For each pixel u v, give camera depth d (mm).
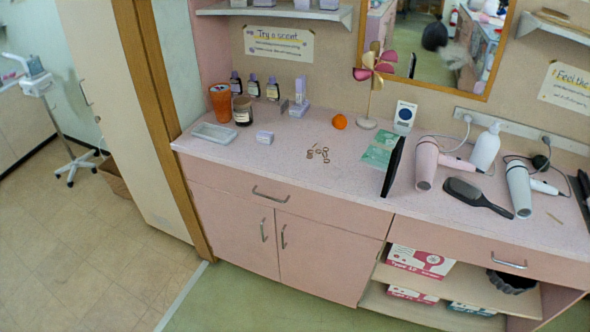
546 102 773
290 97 1230
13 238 1645
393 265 1107
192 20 932
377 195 800
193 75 1051
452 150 914
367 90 1065
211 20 1021
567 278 654
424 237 813
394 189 815
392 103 1054
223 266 1566
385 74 984
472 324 1125
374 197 795
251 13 856
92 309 1315
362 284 1109
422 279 1054
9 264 1472
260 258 1312
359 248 970
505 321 1102
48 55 1874
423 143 865
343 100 1135
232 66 1244
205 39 1025
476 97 882
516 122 860
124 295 1400
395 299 1278
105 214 1858
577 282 643
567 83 699
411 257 1031
